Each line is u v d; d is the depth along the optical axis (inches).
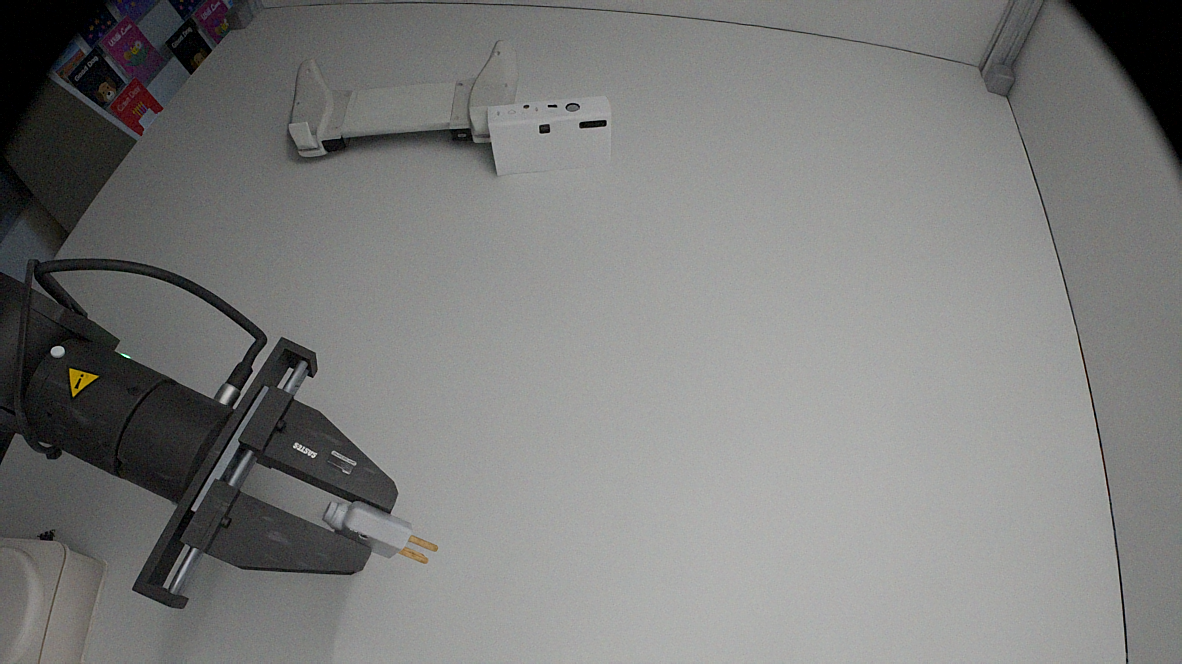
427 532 16.91
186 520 10.67
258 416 11.22
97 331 10.56
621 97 24.87
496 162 22.29
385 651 15.55
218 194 23.20
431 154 23.60
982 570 16.02
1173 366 14.53
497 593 16.14
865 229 21.40
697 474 17.46
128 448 9.99
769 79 25.37
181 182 23.70
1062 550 16.15
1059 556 16.08
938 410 18.17
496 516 17.06
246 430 11.06
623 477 17.47
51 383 9.54
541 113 20.91
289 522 11.14
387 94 23.30
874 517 16.77
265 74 26.88
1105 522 16.45
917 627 15.44
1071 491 16.91
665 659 15.32
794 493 17.14
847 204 21.95
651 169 22.87
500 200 22.33
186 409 10.50
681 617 15.76
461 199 22.42
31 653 13.62
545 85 25.38
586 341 19.52
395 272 20.97
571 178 22.75
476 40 27.18
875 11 25.23
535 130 21.16
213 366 19.52
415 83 25.80
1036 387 18.46
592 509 17.08
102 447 9.92
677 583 16.14
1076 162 19.78
